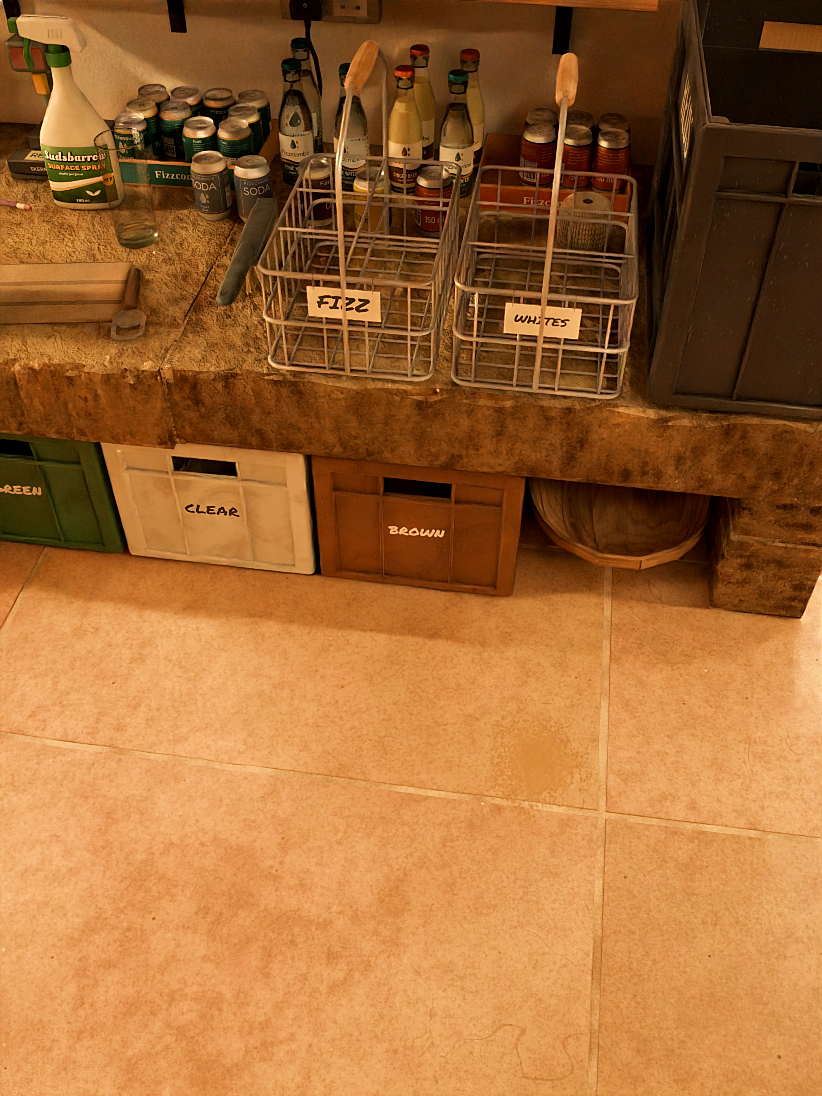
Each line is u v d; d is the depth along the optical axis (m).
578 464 1.313
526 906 1.290
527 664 1.550
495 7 1.541
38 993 1.211
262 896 1.298
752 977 1.229
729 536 1.520
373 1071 1.155
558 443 1.295
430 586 1.630
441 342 1.339
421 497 1.509
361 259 1.478
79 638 1.578
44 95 1.598
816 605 1.631
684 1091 1.141
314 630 1.592
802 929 1.270
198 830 1.360
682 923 1.275
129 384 1.304
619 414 1.255
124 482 1.563
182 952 1.247
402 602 1.632
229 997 1.211
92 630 1.589
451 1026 1.190
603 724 1.480
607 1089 1.143
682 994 1.215
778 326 1.145
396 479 1.616
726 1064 1.161
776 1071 1.155
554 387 1.270
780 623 1.606
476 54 1.527
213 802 1.388
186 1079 1.148
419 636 1.585
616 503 1.735
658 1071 1.156
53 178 1.535
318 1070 1.156
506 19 1.552
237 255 1.345
